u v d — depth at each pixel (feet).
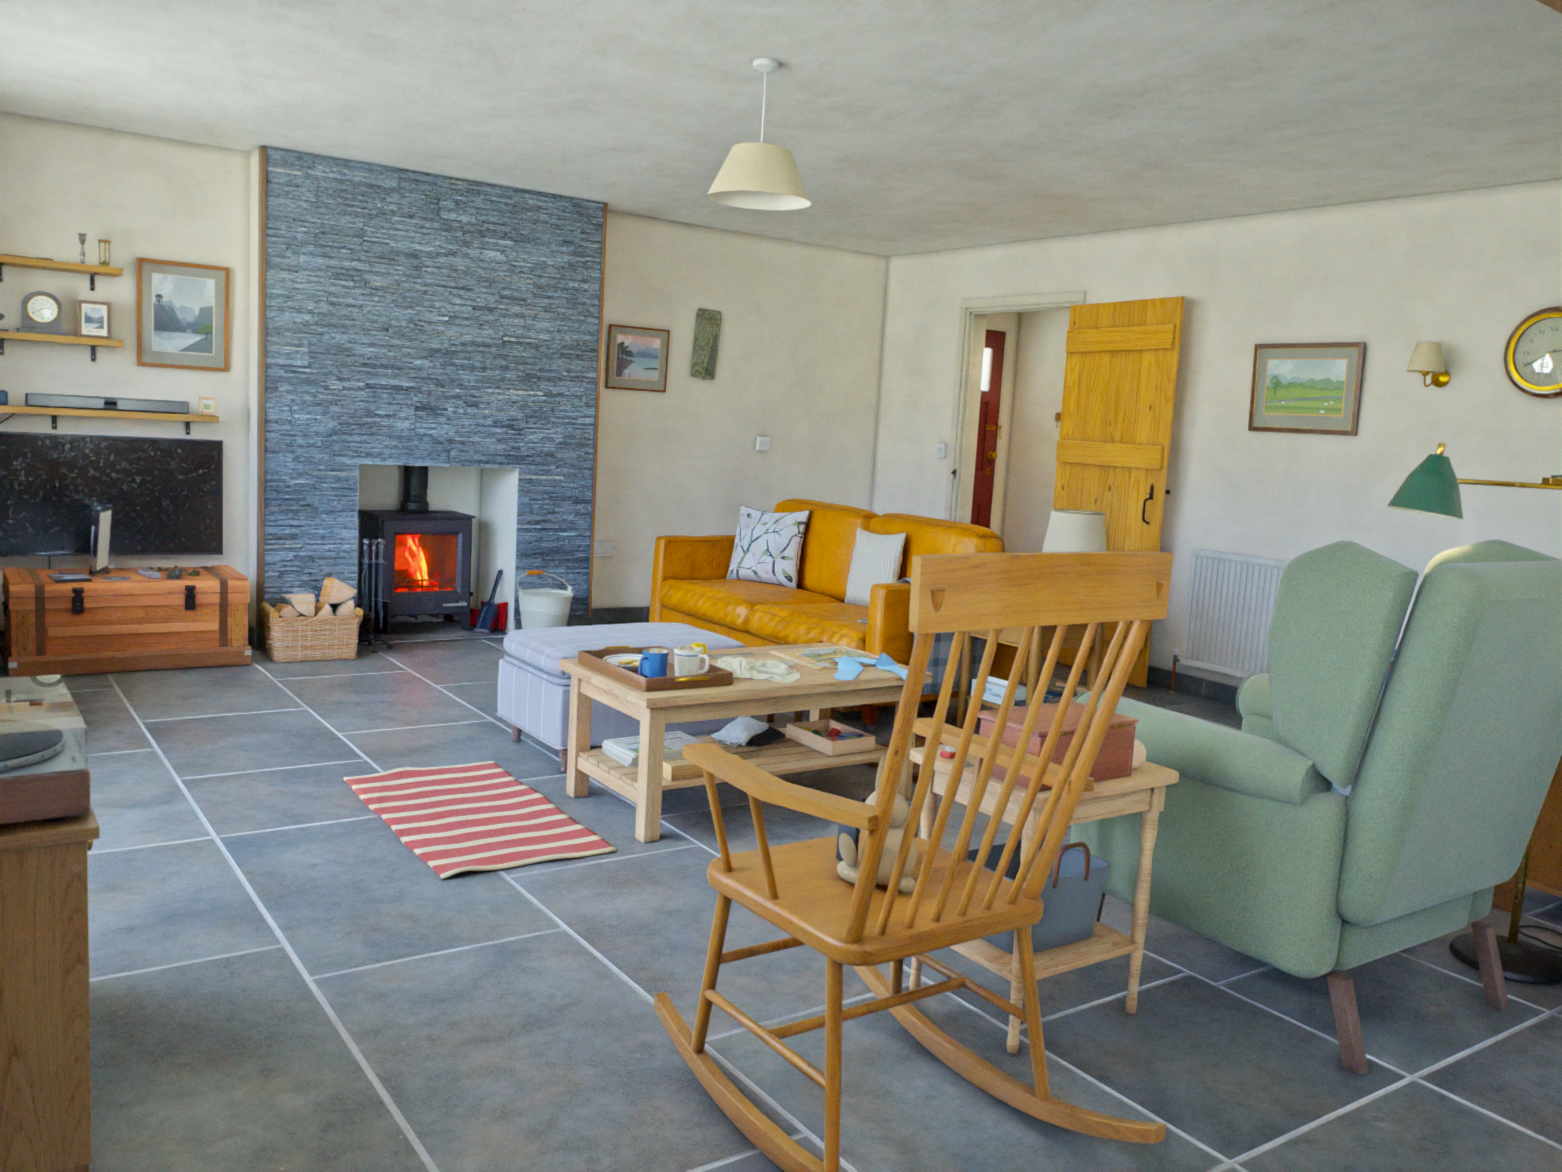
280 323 19.649
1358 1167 7.361
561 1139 7.153
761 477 26.220
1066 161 16.924
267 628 19.754
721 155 17.887
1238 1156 7.400
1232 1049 8.717
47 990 6.176
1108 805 8.653
